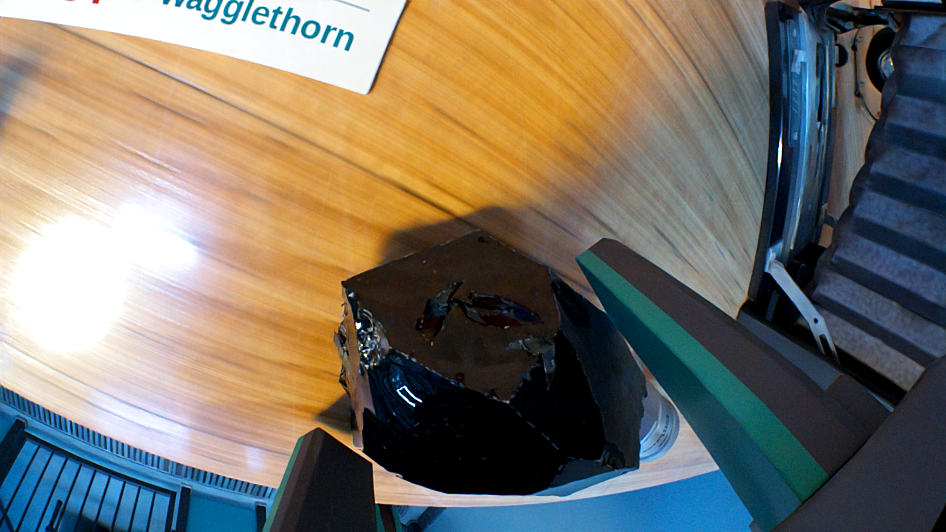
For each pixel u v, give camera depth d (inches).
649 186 3.98
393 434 2.50
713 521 25.90
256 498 48.12
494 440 2.19
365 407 2.71
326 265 3.03
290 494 2.46
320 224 2.89
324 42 2.33
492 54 2.85
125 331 2.52
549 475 2.09
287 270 2.92
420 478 2.47
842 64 4.63
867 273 3.61
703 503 27.88
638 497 34.42
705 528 26.16
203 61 2.11
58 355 2.27
